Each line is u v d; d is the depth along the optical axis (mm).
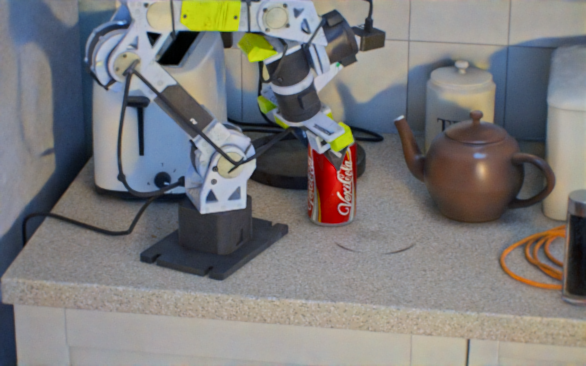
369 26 2253
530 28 2558
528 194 2424
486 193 2283
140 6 2056
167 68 2352
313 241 2271
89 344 2226
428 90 2514
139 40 2071
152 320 2197
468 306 2090
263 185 2454
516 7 2549
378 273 2178
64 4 2547
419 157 2381
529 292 2127
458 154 2283
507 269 2176
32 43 2402
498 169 2280
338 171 2282
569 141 2287
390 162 2540
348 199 2306
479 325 2079
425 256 2227
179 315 2142
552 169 2313
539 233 2264
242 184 2190
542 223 2328
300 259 2218
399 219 2340
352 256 2227
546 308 2085
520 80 2592
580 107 2264
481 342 2132
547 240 2261
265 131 2636
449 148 2295
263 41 2162
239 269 2189
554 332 2066
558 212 2330
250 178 2472
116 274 2174
